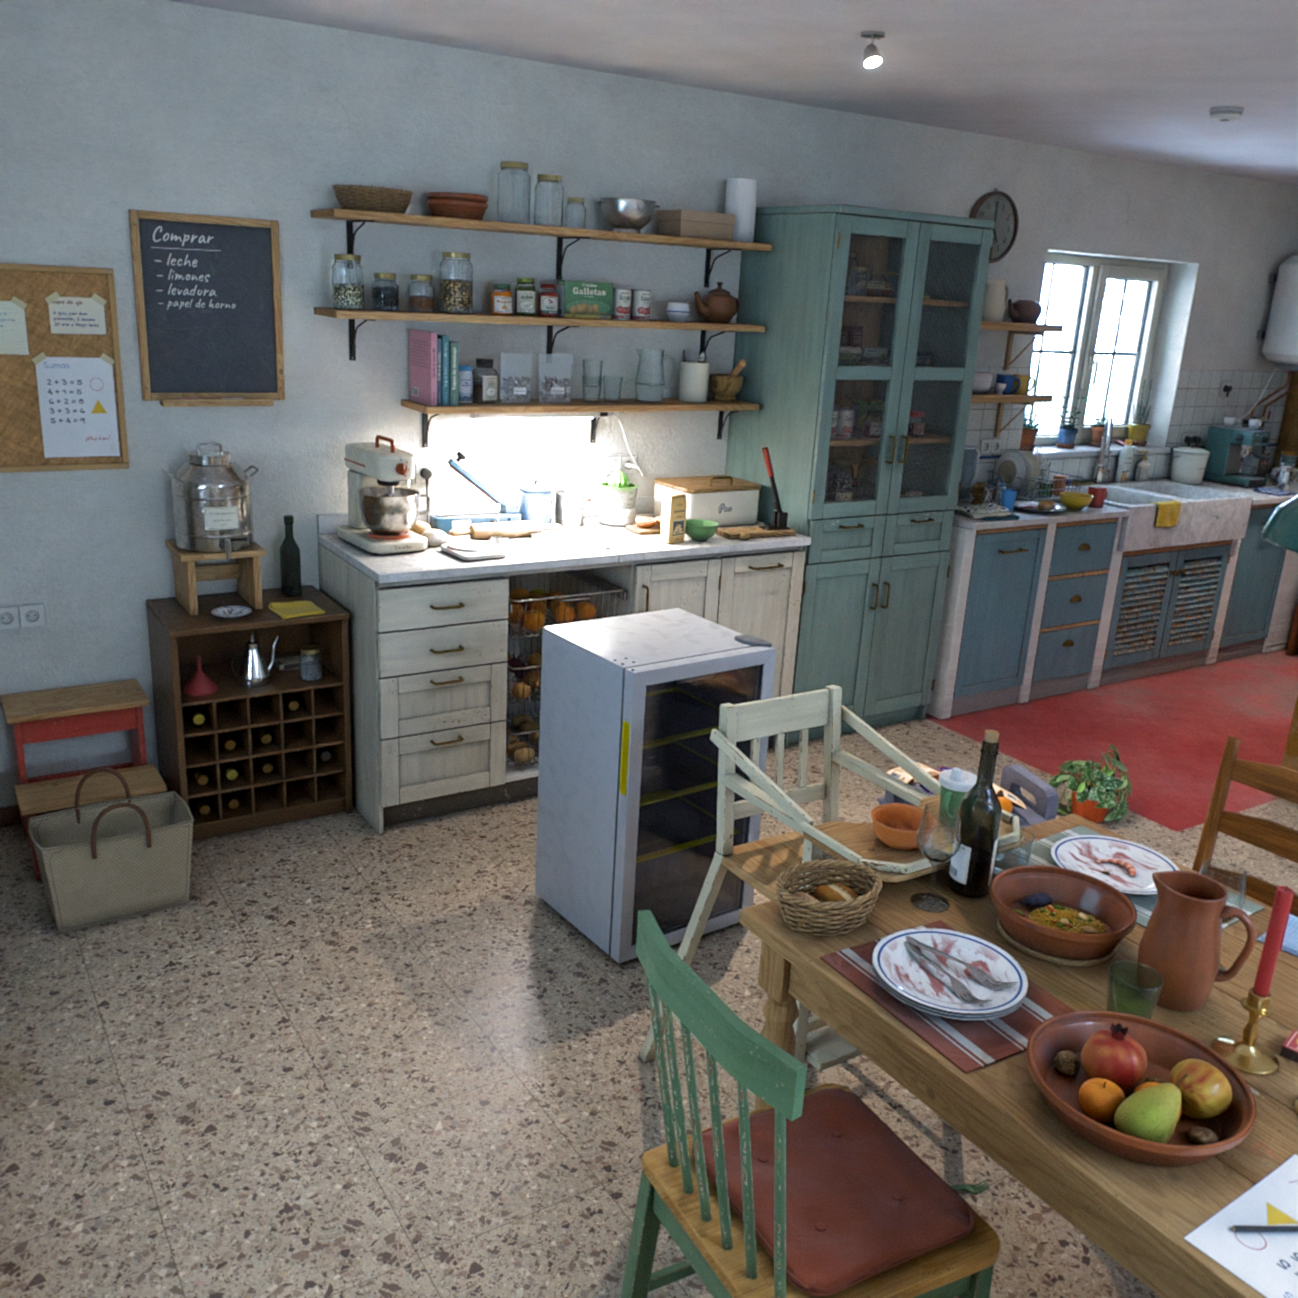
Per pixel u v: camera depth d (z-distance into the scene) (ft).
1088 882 6.895
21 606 11.914
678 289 15.009
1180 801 14.809
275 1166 7.996
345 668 12.695
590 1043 9.470
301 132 12.104
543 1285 7.171
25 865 11.713
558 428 14.652
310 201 12.340
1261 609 21.118
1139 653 19.428
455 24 11.492
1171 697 18.793
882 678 16.369
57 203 11.136
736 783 8.251
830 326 14.102
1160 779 15.470
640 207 13.615
